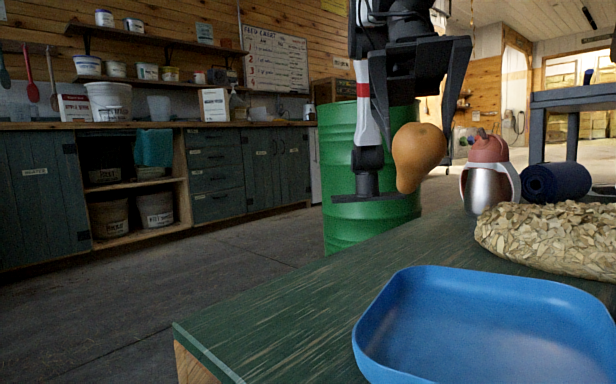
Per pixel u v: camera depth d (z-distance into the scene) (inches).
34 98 91.17
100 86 89.47
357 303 13.33
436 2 256.37
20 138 74.28
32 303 65.35
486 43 381.20
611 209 16.14
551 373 8.87
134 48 109.96
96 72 96.55
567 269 14.40
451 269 13.73
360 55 29.12
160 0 114.71
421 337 10.75
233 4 134.40
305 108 150.23
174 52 119.14
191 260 84.65
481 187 24.81
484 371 9.08
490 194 24.50
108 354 47.57
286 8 153.61
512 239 16.30
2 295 69.95
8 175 73.28
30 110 92.46
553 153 352.38
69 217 81.56
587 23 391.57
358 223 67.16
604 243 13.85
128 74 109.19
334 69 179.28
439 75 17.19
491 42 377.35
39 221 77.56
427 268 14.11
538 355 9.60
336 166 67.68
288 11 154.55
